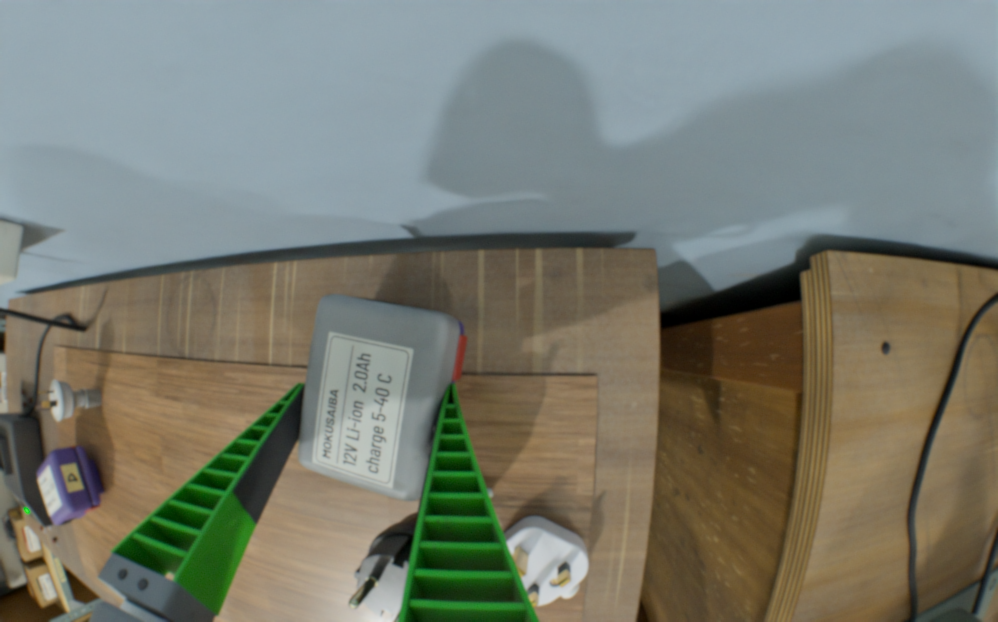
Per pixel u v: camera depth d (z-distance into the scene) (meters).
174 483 0.247
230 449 0.141
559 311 0.215
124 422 0.261
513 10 0.066
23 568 0.614
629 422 0.205
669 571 0.576
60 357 0.290
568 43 0.076
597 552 0.201
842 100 0.073
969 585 0.119
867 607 0.146
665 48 0.073
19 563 0.648
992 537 0.121
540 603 0.186
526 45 0.078
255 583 0.230
